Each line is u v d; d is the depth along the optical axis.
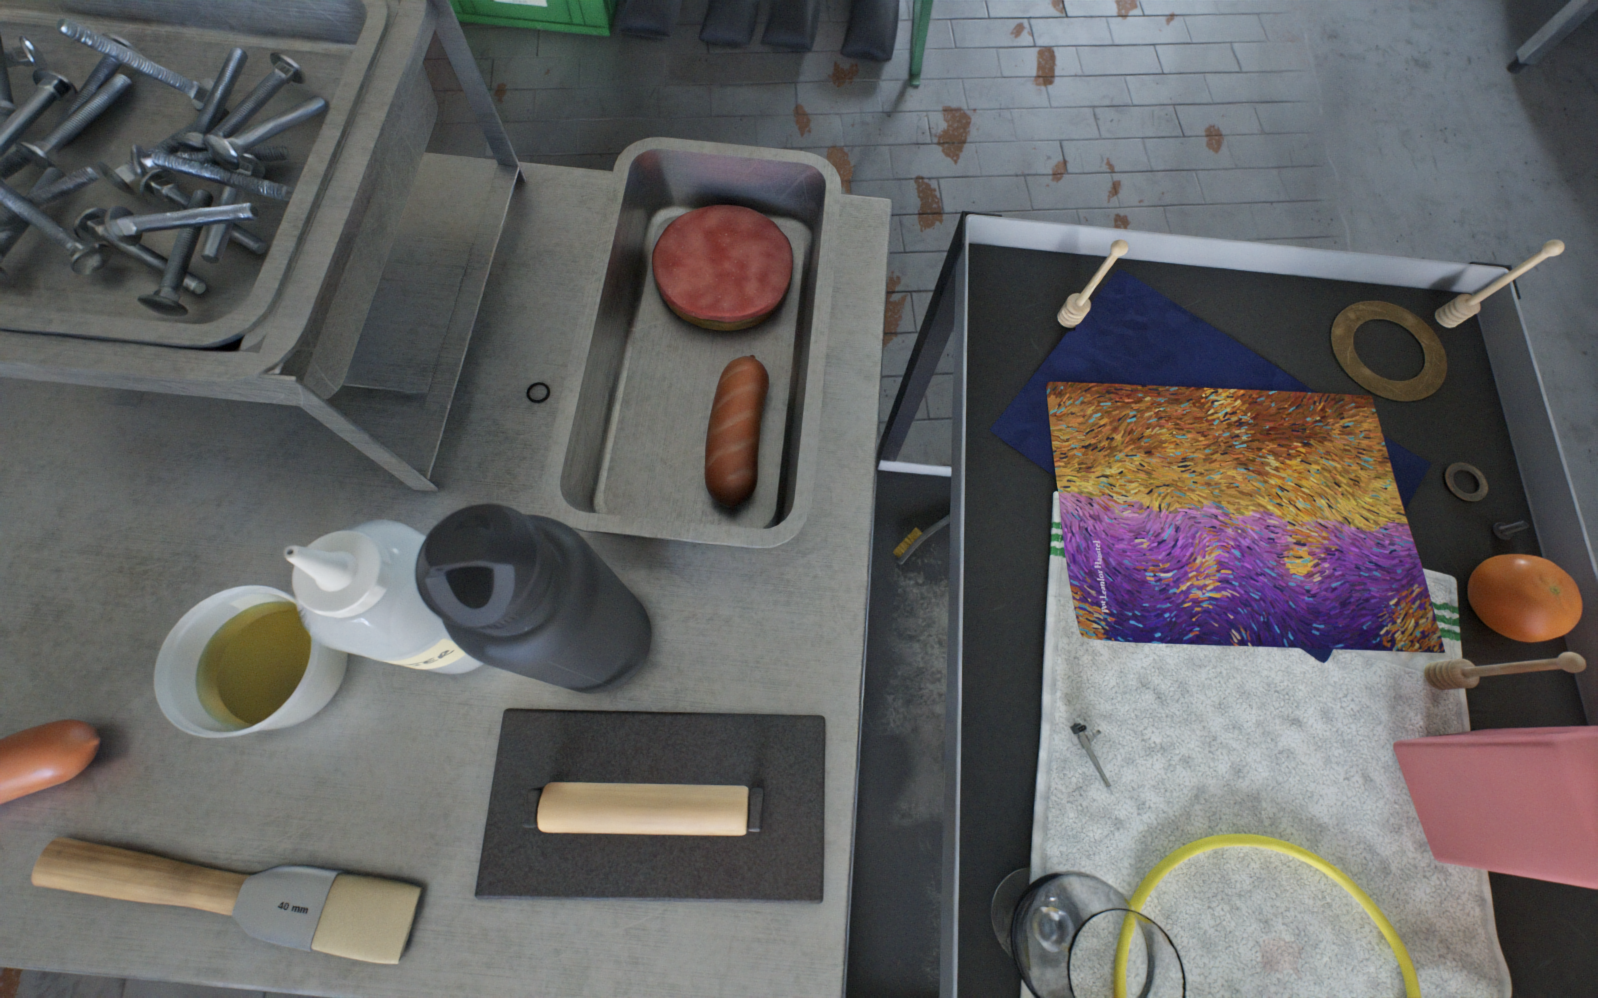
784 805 0.494
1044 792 0.533
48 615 0.524
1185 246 0.687
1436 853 0.522
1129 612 0.581
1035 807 0.531
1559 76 1.972
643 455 0.584
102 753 0.494
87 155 0.480
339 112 0.453
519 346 0.615
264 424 0.581
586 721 0.507
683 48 1.880
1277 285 0.704
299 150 0.488
